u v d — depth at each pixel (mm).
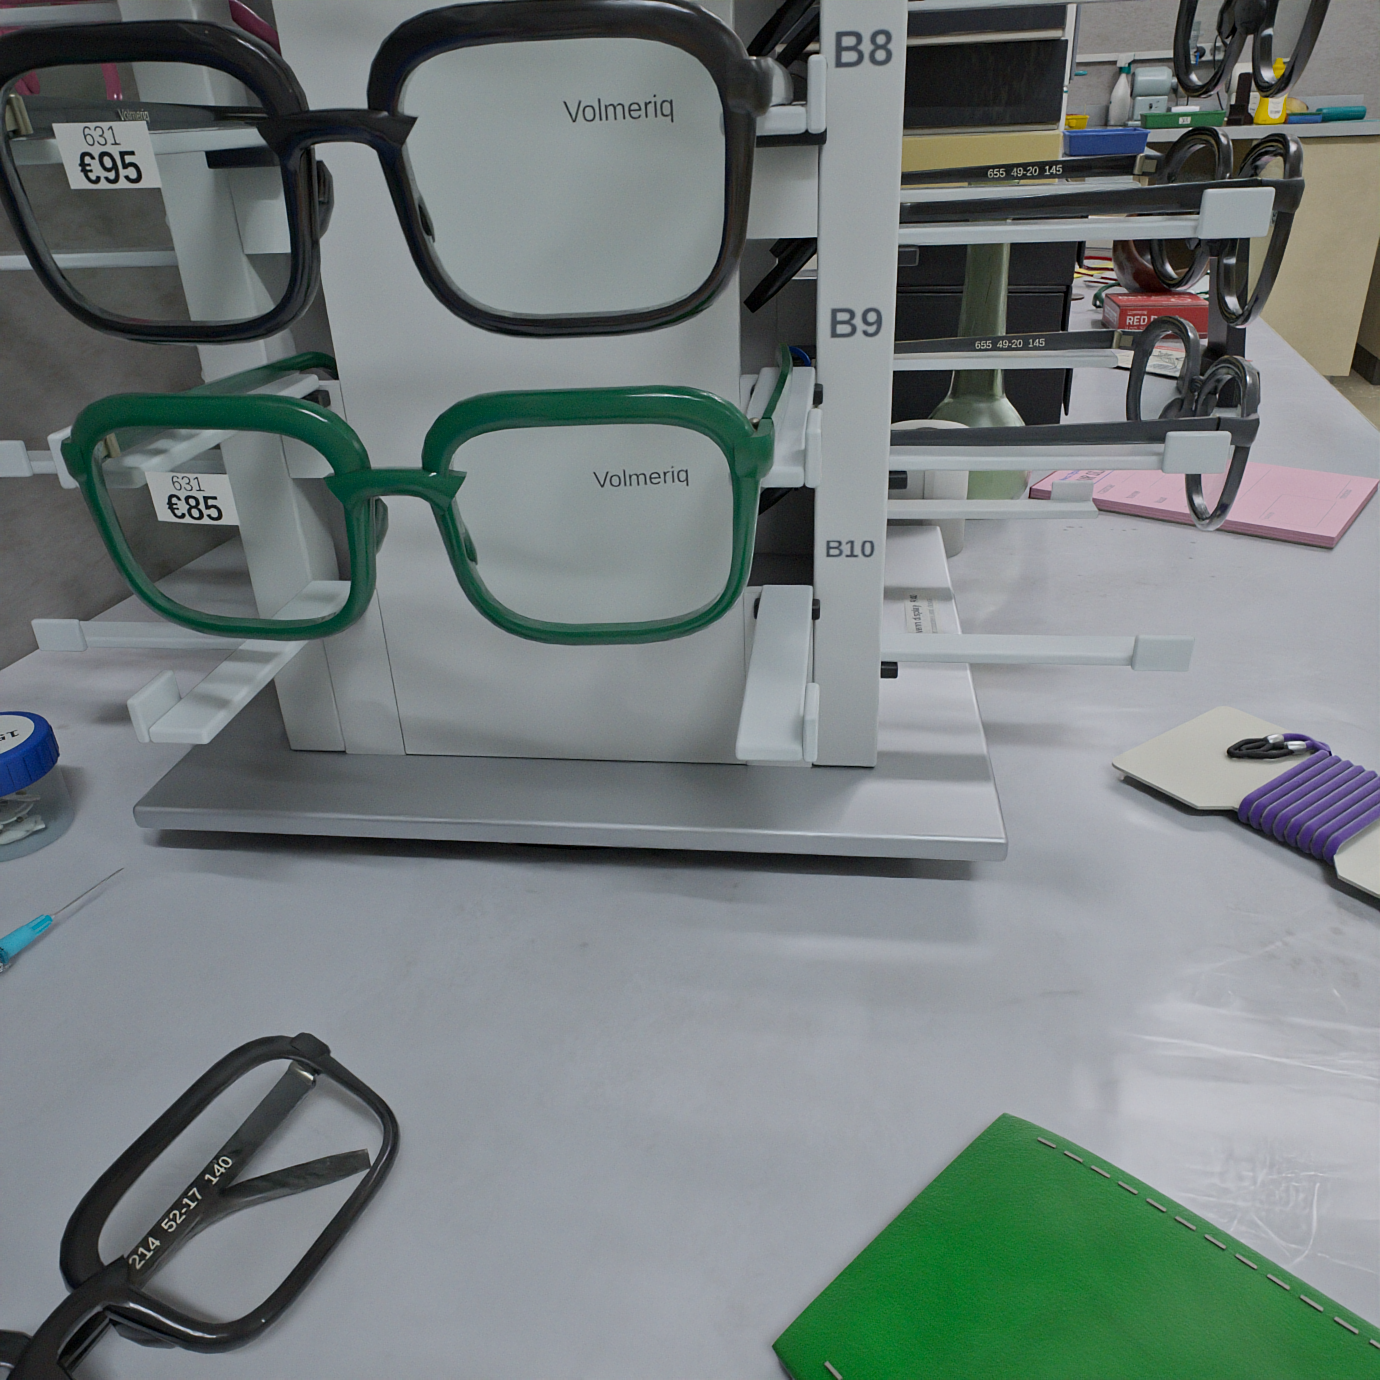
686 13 164
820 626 314
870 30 248
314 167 181
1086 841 332
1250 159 315
